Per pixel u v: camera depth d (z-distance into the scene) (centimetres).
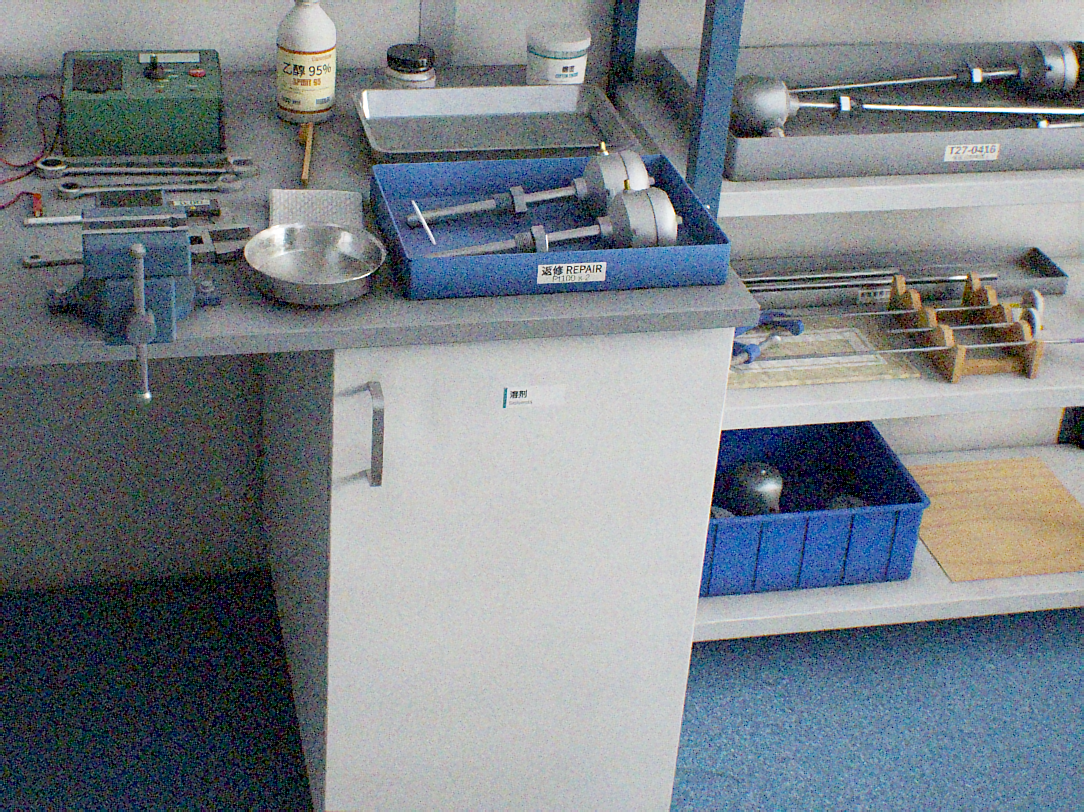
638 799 229.3
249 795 244.2
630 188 199.0
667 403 201.8
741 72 260.5
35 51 242.4
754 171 230.7
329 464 197.7
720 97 220.9
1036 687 272.7
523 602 210.8
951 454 304.2
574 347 195.9
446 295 191.5
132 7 242.3
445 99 236.3
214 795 243.8
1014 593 270.0
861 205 232.6
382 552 203.5
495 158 220.0
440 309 189.7
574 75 243.5
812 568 266.6
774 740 259.2
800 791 250.1
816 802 248.4
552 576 209.9
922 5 265.8
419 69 240.6
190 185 212.8
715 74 219.3
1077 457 305.4
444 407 196.2
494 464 201.0
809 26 263.7
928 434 303.4
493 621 211.3
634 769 226.8
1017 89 265.8
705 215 203.4
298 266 194.3
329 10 248.0
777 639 279.9
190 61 230.0
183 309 184.8
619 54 259.3
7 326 181.9
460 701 215.9
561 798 226.6
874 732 261.8
